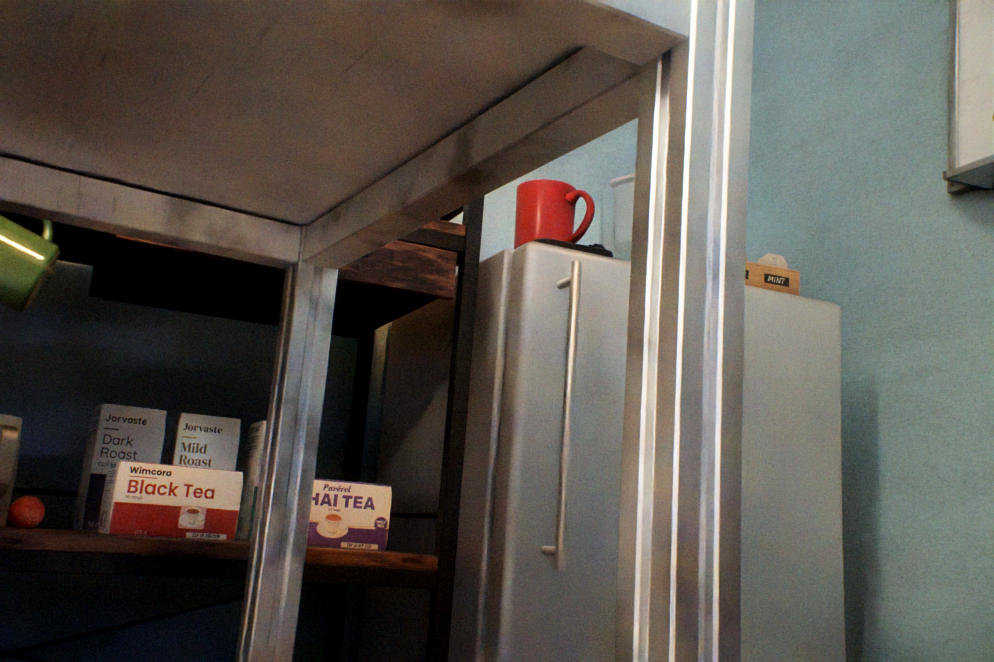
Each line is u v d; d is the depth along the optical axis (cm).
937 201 147.0
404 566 112.8
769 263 139.5
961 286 140.9
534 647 109.8
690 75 48.9
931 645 136.9
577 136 61.5
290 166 81.7
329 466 157.2
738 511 46.2
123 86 69.5
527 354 115.4
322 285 96.8
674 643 43.3
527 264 117.8
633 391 48.2
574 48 58.9
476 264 122.4
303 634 151.5
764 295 130.8
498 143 65.2
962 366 138.7
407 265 118.7
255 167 82.6
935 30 153.1
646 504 46.6
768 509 125.4
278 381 95.7
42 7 60.0
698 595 44.3
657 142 50.3
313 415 94.4
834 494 129.9
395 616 138.6
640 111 51.8
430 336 143.4
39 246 104.4
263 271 117.4
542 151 64.2
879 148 158.9
